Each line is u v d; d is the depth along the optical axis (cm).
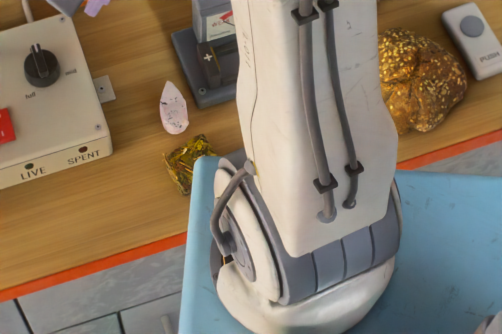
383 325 86.3
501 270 88.4
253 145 69.6
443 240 89.3
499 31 125.2
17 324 124.7
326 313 80.8
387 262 81.4
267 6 58.4
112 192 116.0
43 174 115.7
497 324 46.9
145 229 114.4
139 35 123.8
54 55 114.7
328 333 83.8
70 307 125.7
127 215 114.9
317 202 68.7
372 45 62.6
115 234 114.1
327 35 59.9
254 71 65.7
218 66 117.3
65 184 116.2
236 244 77.3
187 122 116.5
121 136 118.6
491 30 123.3
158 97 120.6
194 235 89.2
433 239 89.4
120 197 115.7
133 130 119.0
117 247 113.5
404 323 86.4
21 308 132.4
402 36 120.8
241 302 81.5
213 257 88.1
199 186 90.9
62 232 114.0
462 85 120.3
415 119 118.5
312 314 80.6
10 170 112.5
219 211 74.7
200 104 119.1
